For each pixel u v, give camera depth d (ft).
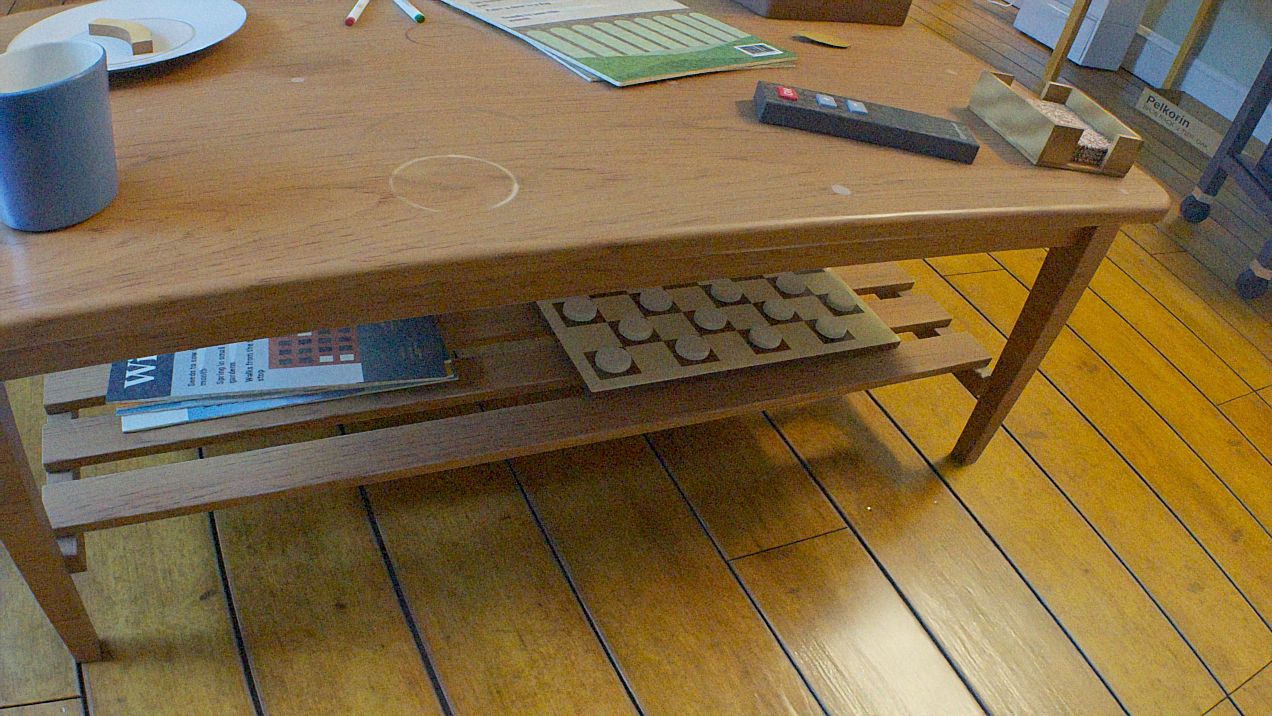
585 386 2.520
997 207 1.995
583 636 2.475
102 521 1.910
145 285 1.290
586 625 2.505
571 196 1.675
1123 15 7.913
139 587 2.293
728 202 1.758
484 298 1.762
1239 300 4.903
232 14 2.078
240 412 2.240
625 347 2.653
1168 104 7.342
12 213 1.301
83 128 1.263
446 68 2.063
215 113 1.745
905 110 2.192
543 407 2.463
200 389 2.211
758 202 1.780
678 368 2.622
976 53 7.700
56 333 1.237
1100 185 2.271
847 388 2.765
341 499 2.688
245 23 2.169
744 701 2.389
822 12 2.881
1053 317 2.682
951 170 2.102
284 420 2.260
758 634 2.572
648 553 2.740
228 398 2.247
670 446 3.104
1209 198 5.468
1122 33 8.127
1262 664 2.707
